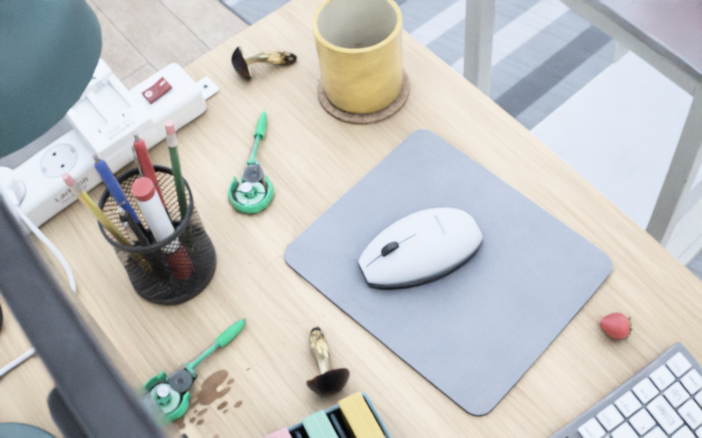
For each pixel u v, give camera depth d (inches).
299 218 31.17
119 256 29.05
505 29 74.54
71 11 16.19
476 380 27.33
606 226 30.15
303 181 32.01
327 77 32.11
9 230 8.36
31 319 7.79
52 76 15.77
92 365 7.51
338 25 32.81
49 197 30.98
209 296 29.74
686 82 35.15
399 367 27.93
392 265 28.59
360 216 30.86
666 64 35.51
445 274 29.28
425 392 27.41
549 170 31.56
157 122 32.45
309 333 28.77
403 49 35.15
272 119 33.65
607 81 58.12
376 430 23.65
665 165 54.16
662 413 25.63
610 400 26.22
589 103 57.18
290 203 31.54
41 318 7.79
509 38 73.94
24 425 26.83
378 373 27.86
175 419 27.30
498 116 33.02
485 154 32.12
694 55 34.43
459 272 29.43
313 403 27.46
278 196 31.73
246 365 28.30
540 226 30.16
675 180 39.85
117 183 27.33
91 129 31.14
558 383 27.21
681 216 55.96
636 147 55.04
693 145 37.20
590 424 25.69
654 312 28.25
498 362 27.60
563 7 75.67
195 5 79.15
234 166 32.59
